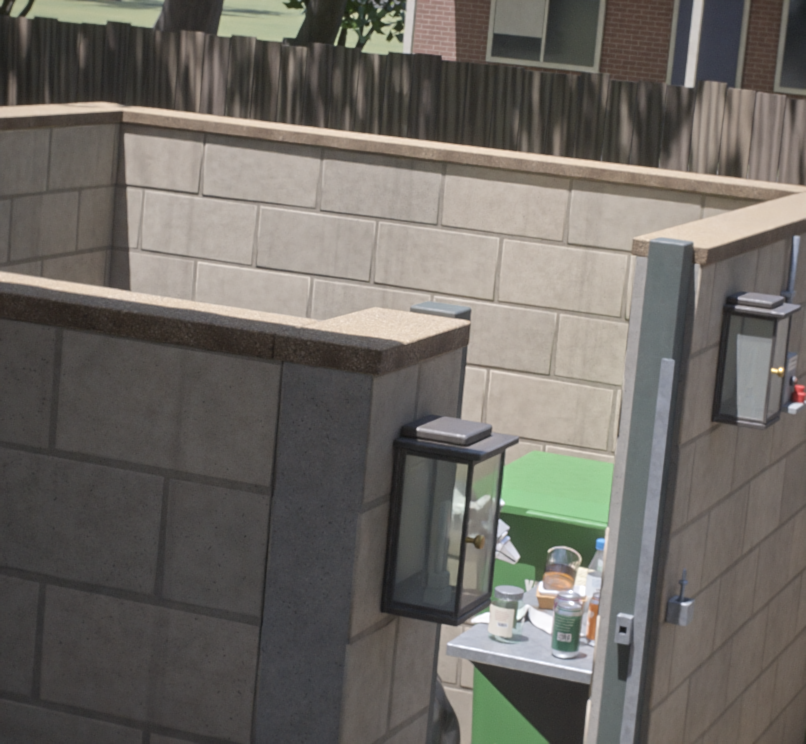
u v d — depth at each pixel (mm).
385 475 3570
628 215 6985
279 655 3585
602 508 6365
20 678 3762
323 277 7374
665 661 5378
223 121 7425
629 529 5205
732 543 5842
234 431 3568
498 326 7179
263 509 3565
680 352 5174
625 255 7006
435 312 3822
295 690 3583
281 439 3538
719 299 5353
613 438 7090
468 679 7362
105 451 3654
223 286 7503
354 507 3508
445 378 3752
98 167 7478
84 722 3729
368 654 3613
